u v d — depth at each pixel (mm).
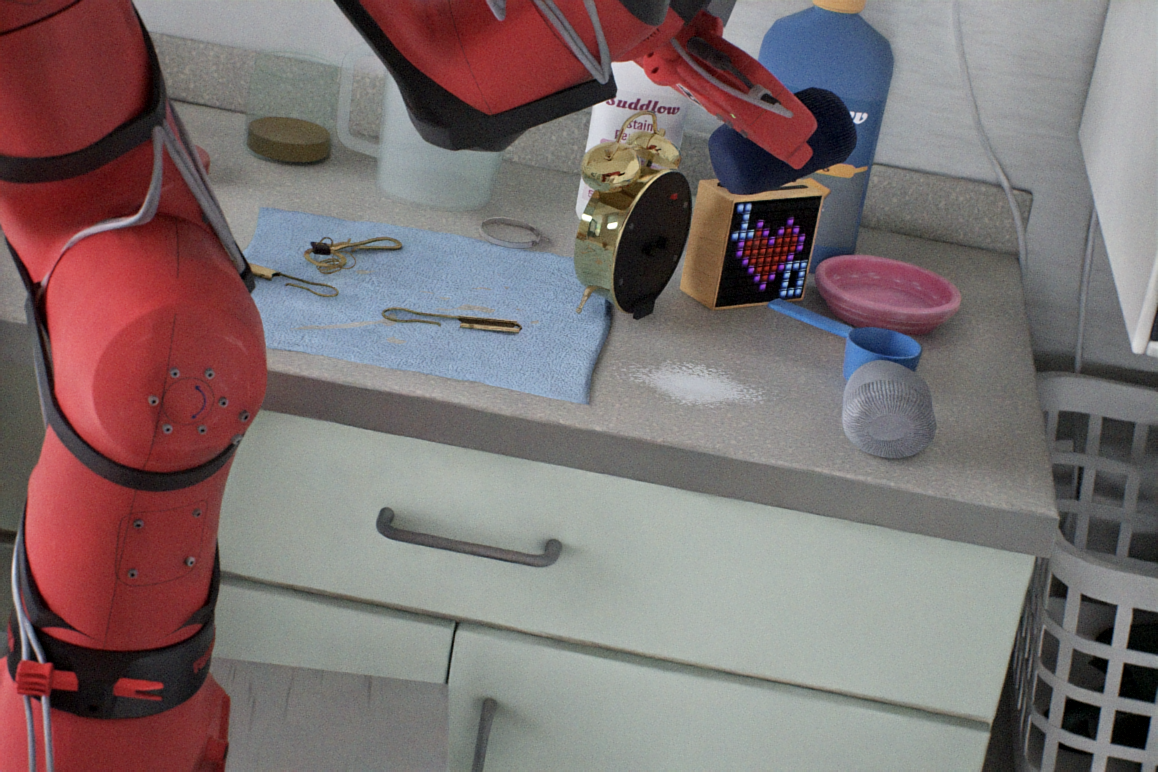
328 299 1962
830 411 1916
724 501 1848
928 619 1866
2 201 1371
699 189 2066
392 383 1836
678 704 1915
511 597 1897
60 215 1384
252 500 1891
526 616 1902
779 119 1641
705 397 1902
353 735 1659
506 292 2036
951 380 2014
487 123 1554
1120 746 2031
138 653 1440
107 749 1429
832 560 1856
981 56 2284
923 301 2147
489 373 1878
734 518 1852
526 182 2300
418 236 2120
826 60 2118
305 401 1834
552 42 1525
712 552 1864
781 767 1926
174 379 1296
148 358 1293
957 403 1971
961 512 1809
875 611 1868
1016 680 2202
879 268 2168
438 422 1828
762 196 2051
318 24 2342
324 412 1835
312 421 1860
